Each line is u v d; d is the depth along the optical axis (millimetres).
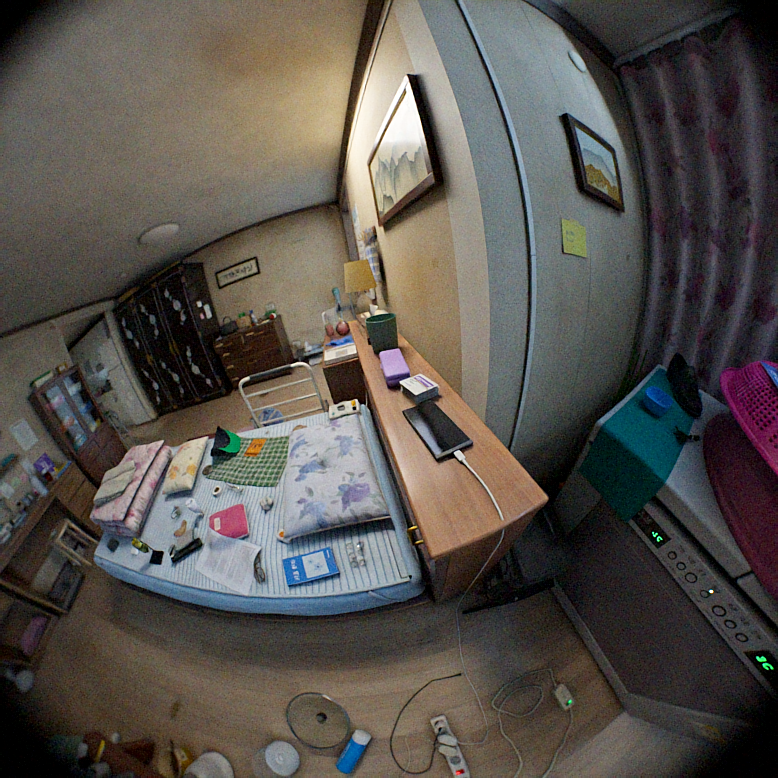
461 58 133
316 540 610
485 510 257
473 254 393
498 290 392
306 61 255
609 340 575
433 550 223
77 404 894
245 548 553
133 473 628
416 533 496
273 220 2525
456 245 439
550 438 694
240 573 459
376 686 304
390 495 776
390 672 371
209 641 337
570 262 401
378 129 545
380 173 678
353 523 617
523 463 708
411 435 416
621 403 432
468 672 320
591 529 413
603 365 622
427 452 373
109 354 1783
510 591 447
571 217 348
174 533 533
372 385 597
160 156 377
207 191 1029
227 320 2949
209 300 2659
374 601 450
